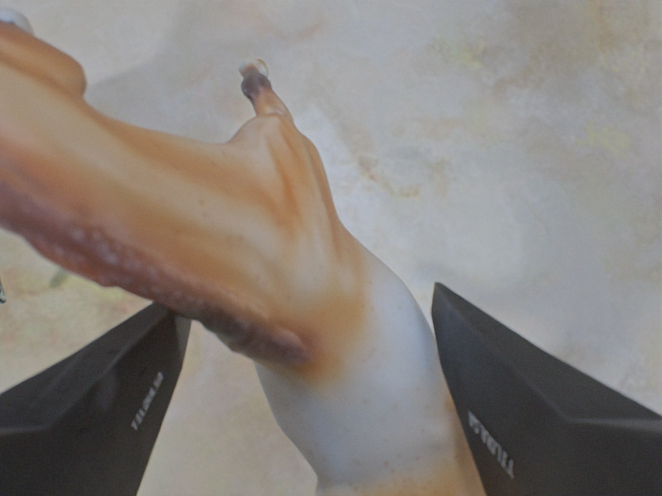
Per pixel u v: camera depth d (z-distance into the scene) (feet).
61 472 0.240
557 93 1.099
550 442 0.251
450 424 0.383
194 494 0.883
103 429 0.275
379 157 1.038
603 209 1.052
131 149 0.237
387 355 0.368
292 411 0.394
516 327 0.987
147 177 0.236
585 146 1.079
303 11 1.093
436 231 1.015
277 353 0.320
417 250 1.004
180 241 0.247
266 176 0.330
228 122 1.028
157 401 0.343
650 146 1.090
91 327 0.927
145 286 0.236
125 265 0.226
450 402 0.406
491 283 1.002
